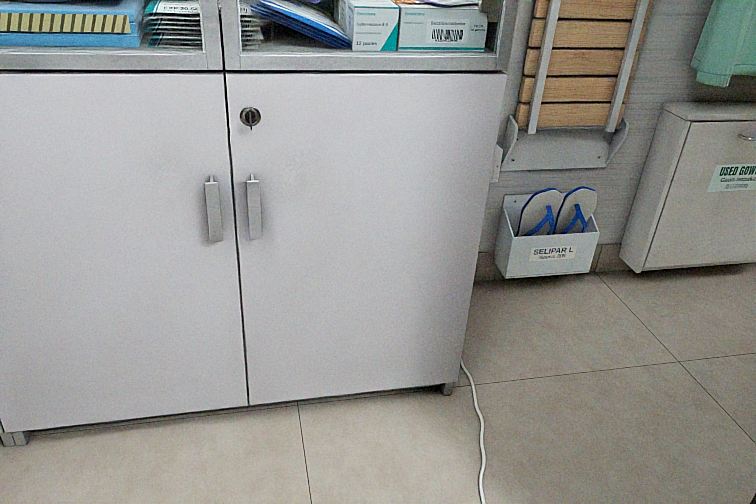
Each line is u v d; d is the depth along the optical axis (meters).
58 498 1.043
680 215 1.612
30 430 1.159
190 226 0.956
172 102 0.854
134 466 1.108
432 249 1.078
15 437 1.122
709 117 1.472
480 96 0.948
